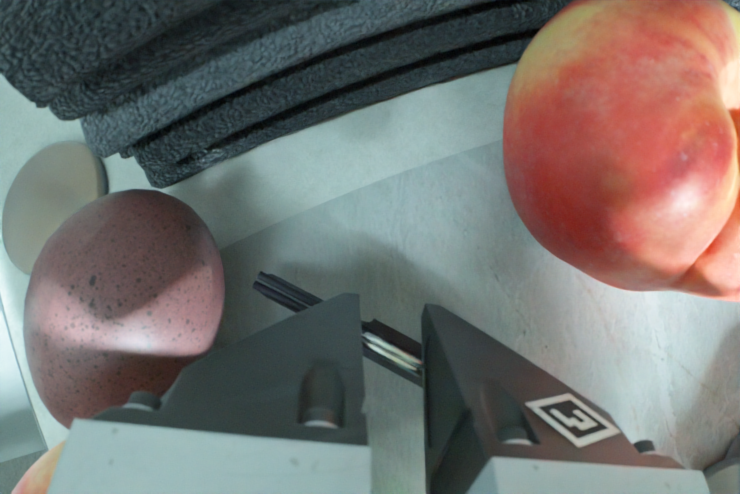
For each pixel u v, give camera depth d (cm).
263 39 9.1
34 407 15.9
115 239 9.5
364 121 14.1
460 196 14.3
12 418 49.0
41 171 13.9
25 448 76.9
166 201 10.7
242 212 14.6
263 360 8.0
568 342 14.9
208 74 9.3
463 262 14.6
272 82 10.8
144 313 10.1
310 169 14.4
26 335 10.1
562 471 6.7
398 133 14.1
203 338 12.1
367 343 9.5
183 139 11.2
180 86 9.3
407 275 14.7
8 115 14.1
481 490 6.9
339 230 14.6
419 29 10.5
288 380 7.6
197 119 11.0
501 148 14.0
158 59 7.9
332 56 10.6
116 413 6.0
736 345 14.6
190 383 7.0
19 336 15.5
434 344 10.6
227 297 15.0
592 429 8.0
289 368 7.9
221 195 14.5
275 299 13.3
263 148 14.3
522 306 14.8
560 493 6.4
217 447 5.8
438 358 10.1
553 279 14.6
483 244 14.5
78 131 14.2
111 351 10.1
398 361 9.4
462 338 10.4
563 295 14.6
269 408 6.8
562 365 15.0
